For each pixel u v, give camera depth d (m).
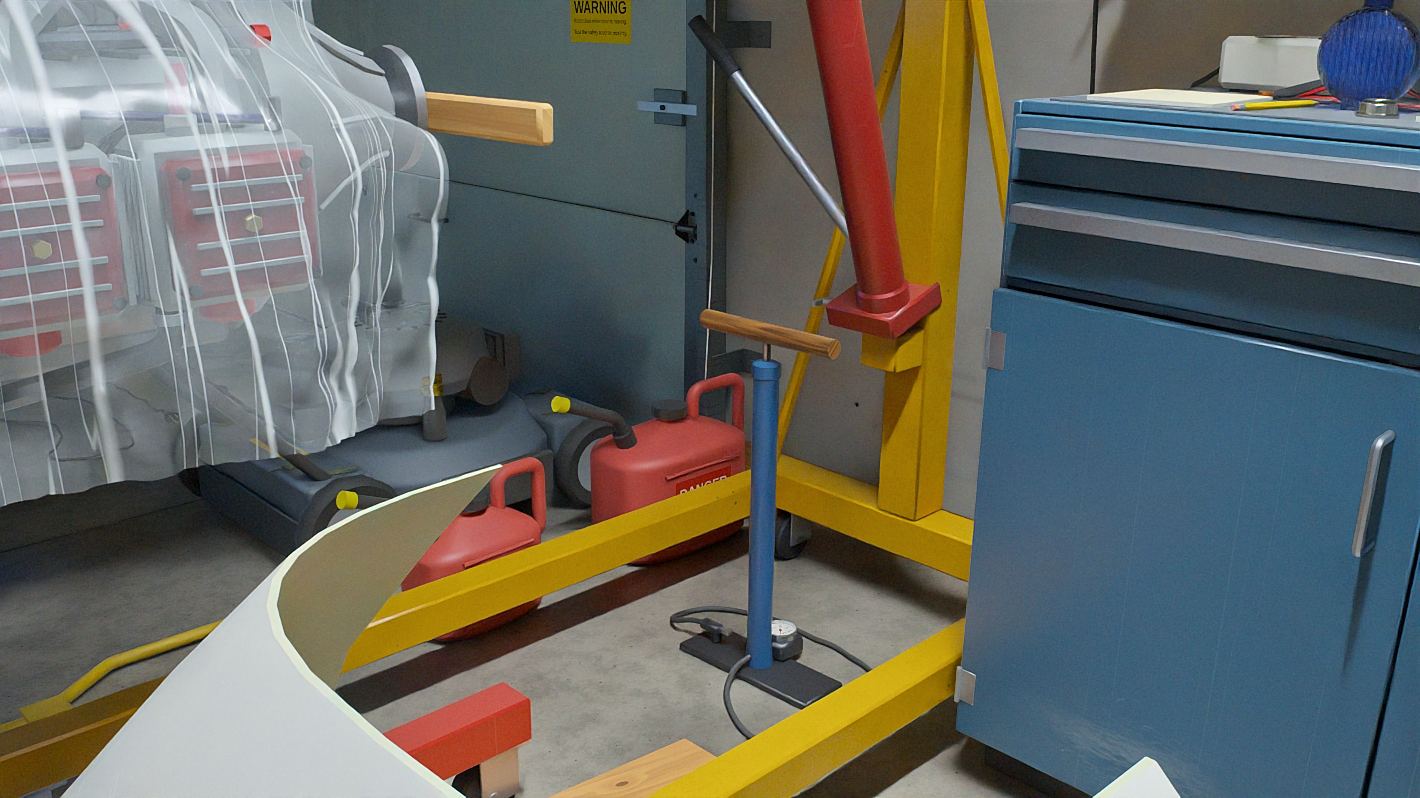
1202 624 1.294
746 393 2.545
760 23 2.303
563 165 2.751
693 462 2.207
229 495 2.294
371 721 1.730
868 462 2.341
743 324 1.733
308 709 0.362
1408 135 1.071
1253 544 1.235
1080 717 1.432
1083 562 1.387
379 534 0.538
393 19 3.136
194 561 2.217
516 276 2.971
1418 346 1.087
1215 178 1.190
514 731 1.484
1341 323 1.132
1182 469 1.275
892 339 1.828
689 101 2.417
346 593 0.599
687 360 2.579
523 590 1.843
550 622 2.017
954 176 1.849
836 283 2.307
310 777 0.350
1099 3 1.817
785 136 1.933
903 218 1.879
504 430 2.349
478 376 2.353
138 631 1.965
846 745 1.458
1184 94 1.377
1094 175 1.283
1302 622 1.214
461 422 2.379
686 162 2.460
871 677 1.546
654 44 2.457
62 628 1.969
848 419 2.355
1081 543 1.383
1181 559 1.297
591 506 2.268
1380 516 1.138
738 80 1.939
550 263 2.861
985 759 1.641
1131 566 1.343
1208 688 1.304
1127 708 1.383
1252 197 1.168
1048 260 1.344
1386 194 1.080
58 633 1.953
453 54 2.973
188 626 1.984
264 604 0.416
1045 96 1.914
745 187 2.426
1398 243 1.081
